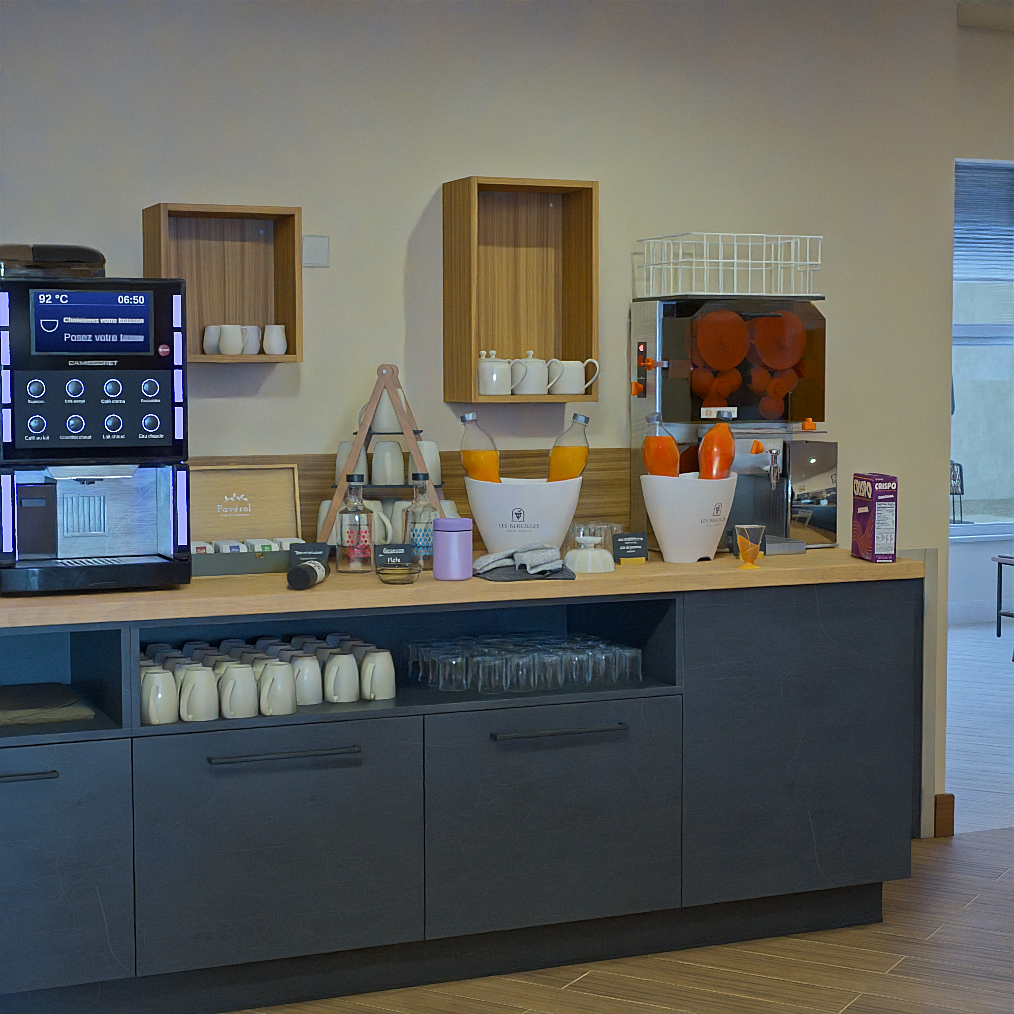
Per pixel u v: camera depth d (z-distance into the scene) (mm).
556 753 4333
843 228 5387
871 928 4723
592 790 4376
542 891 4343
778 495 5000
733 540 4750
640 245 5140
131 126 4584
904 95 5436
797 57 5291
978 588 10397
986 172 10164
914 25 5434
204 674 4030
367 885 4175
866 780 4670
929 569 5564
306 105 4751
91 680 4247
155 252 4484
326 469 4815
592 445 5125
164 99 4611
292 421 4792
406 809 4199
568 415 5091
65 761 3896
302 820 4105
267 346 4581
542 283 5021
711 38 5182
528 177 4999
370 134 4821
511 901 4314
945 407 5565
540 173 5011
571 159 5043
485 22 4922
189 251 4647
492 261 4961
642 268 5147
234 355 4517
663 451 4576
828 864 4643
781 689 4557
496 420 5010
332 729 4118
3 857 3860
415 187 4878
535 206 4998
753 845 4556
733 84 5218
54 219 4528
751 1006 4148
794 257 5331
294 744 4087
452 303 4864
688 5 5148
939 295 5530
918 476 5544
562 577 4305
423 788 4221
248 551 4455
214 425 4714
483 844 4277
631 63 5093
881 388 5473
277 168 4732
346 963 4221
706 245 5219
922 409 5534
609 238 5103
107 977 3961
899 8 5410
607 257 5104
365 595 4106
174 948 4013
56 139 4517
